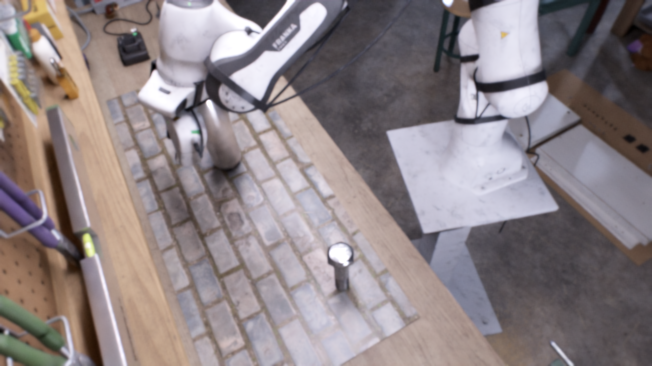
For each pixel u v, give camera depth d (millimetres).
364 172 2175
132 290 599
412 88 2523
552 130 2209
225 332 834
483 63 825
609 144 2206
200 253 937
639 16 2628
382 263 905
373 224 964
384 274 890
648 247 1862
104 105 1232
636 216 1889
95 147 761
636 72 2522
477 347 799
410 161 1179
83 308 587
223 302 870
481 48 812
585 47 2674
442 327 824
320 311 850
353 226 961
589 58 2612
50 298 535
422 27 2867
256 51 639
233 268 913
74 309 587
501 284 1799
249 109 693
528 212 1068
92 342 559
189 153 783
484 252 1888
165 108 719
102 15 1505
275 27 625
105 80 1297
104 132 782
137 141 1141
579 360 1612
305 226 966
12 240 509
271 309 857
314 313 848
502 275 1822
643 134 2235
